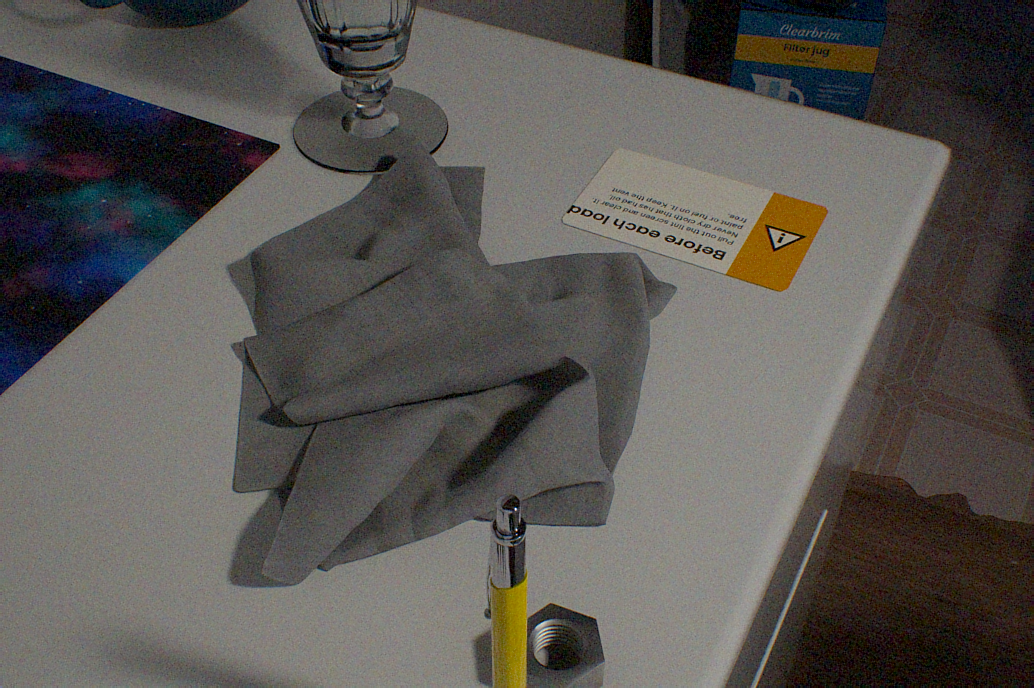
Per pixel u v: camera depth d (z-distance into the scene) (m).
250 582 0.458
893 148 0.664
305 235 0.607
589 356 0.535
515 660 0.351
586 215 0.620
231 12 0.758
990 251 2.041
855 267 0.591
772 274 0.586
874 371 0.702
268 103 0.698
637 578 0.459
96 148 0.661
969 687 1.449
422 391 0.501
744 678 0.545
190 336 0.556
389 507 0.474
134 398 0.528
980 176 2.195
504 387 0.517
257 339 0.543
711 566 0.463
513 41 0.748
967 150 2.255
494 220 0.618
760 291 0.578
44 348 0.547
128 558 0.466
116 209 0.621
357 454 0.481
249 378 0.535
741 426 0.515
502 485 0.458
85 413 0.521
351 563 0.464
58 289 0.576
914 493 1.665
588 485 0.474
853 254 0.598
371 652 0.436
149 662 0.433
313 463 0.486
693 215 0.620
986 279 1.988
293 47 0.743
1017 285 1.977
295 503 0.464
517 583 0.326
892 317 0.689
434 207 0.598
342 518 0.462
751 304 0.571
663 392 0.530
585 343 0.537
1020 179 2.189
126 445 0.508
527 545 0.470
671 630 0.442
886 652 1.484
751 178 0.644
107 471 0.498
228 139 0.667
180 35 0.754
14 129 0.674
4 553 0.468
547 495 0.479
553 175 0.646
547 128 0.679
